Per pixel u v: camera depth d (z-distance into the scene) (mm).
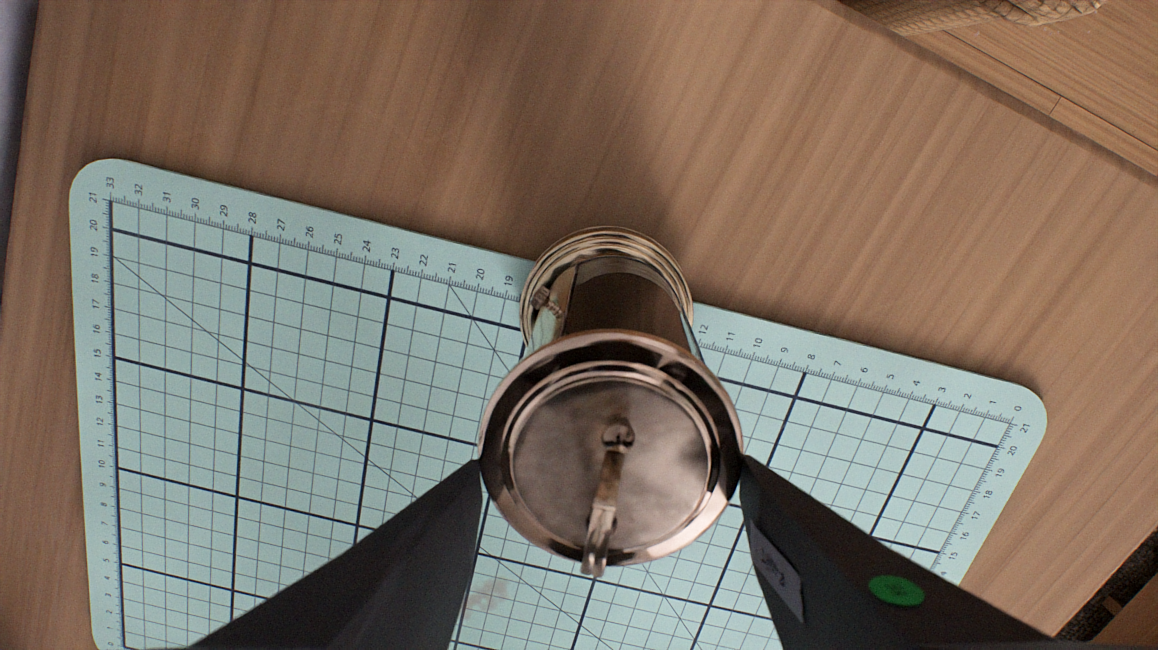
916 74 185
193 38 189
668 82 188
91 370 227
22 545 261
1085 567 243
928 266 204
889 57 183
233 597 261
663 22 183
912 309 210
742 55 185
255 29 188
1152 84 897
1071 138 189
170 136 200
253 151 200
